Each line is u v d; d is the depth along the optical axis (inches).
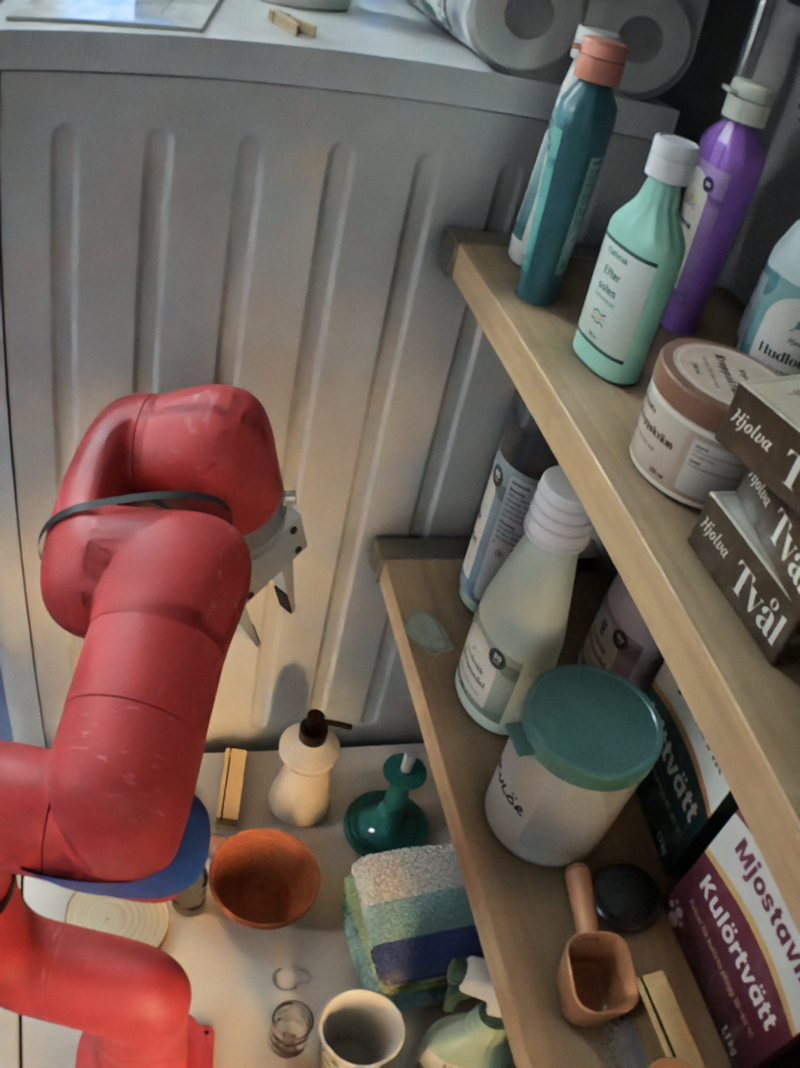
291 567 29.09
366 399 32.96
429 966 33.72
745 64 24.66
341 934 37.87
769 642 15.62
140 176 25.91
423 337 31.70
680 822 26.63
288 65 24.54
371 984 35.24
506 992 23.70
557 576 26.82
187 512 20.75
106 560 19.67
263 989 35.29
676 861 26.67
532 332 23.88
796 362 21.81
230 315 29.78
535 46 25.74
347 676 42.93
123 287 28.20
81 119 24.34
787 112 25.96
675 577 17.02
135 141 25.16
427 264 29.84
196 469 21.63
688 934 24.88
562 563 26.67
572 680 26.14
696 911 24.57
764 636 15.77
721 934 23.36
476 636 29.64
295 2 29.53
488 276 26.24
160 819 17.22
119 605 19.00
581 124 21.70
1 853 19.43
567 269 27.92
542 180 23.30
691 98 31.11
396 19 31.14
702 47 30.09
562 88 24.33
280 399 32.24
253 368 31.19
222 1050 32.94
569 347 23.62
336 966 36.67
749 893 22.32
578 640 34.68
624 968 23.11
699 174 23.46
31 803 19.47
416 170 27.58
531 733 24.50
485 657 29.18
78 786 16.75
